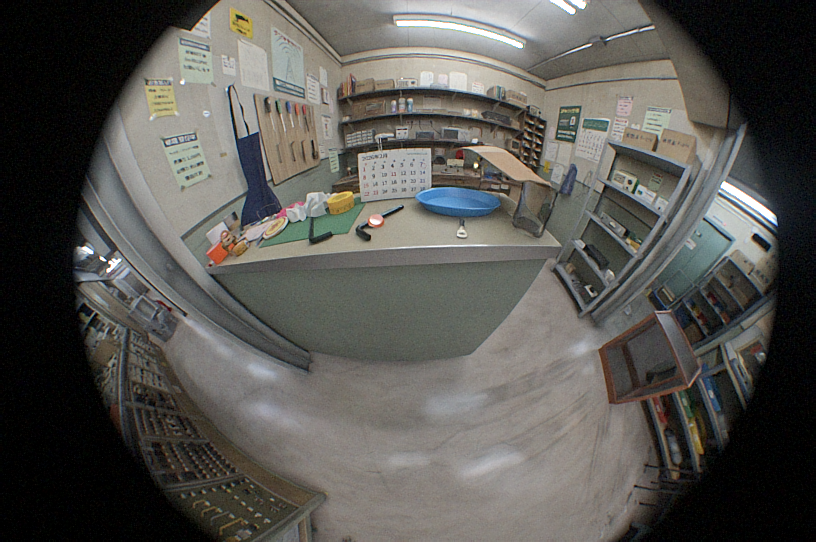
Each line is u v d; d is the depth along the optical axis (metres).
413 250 0.233
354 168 1.577
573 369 0.663
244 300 0.342
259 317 0.446
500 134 1.426
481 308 0.408
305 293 0.313
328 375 0.732
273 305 0.358
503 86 0.899
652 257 0.339
